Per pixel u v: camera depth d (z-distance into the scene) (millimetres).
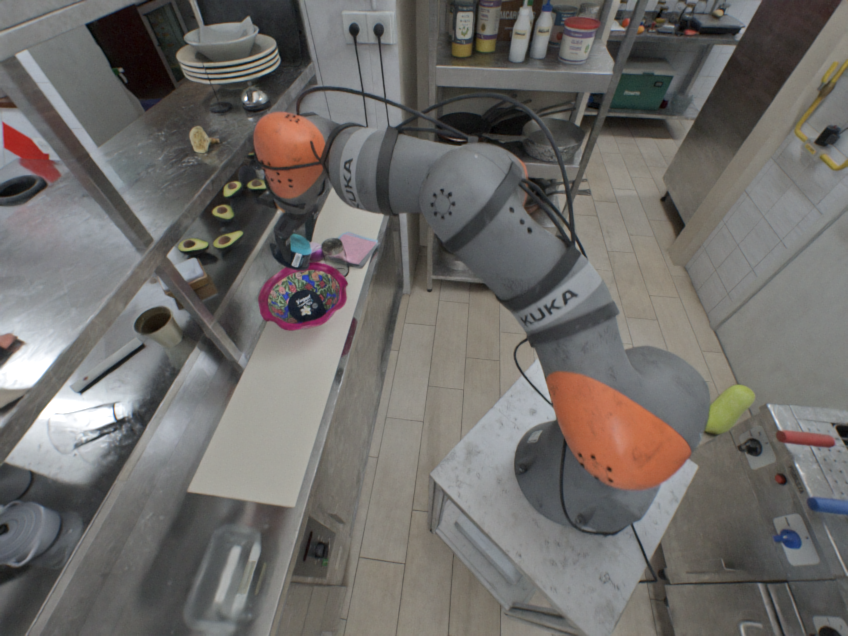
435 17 1249
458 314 2297
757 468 989
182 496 848
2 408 511
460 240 473
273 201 826
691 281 2454
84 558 696
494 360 2091
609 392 471
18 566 627
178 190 840
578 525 766
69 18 511
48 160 1874
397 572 1480
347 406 1211
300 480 867
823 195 1591
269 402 990
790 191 1759
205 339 991
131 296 686
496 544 766
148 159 929
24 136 1798
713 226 2264
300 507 832
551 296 488
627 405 465
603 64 1368
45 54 1532
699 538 1183
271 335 1127
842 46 1500
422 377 2027
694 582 1184
